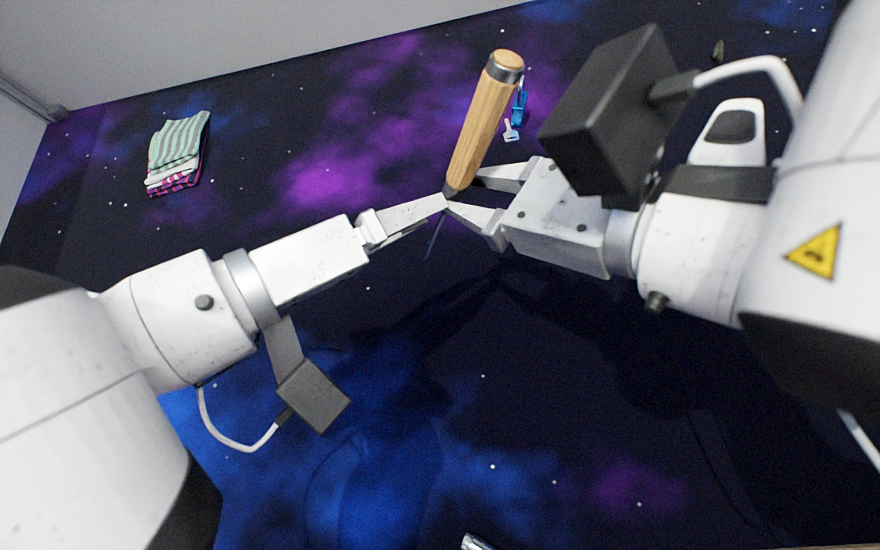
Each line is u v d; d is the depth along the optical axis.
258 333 0.303
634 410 0.480
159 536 0.160
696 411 0.468
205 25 0.781
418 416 0.523
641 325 0.517
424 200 0.326
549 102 0.689
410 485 0.493
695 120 0.622
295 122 0.785
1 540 0.131
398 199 0.666
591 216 0.246
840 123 0.106
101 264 0.731
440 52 0.788
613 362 0.506
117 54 0.819
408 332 0.571
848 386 0.099
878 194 0.093
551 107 0.684
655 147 0.181
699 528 0.425
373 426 0.529
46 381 0.148
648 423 0.472
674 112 0.185
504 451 0.488
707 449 0.452
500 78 0.256
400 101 0.755
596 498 0.452
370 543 0.476
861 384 0.096
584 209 0.252
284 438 0.544
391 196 0.671
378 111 0.755
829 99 0.112
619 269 0.240
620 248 0.228
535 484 0.469
